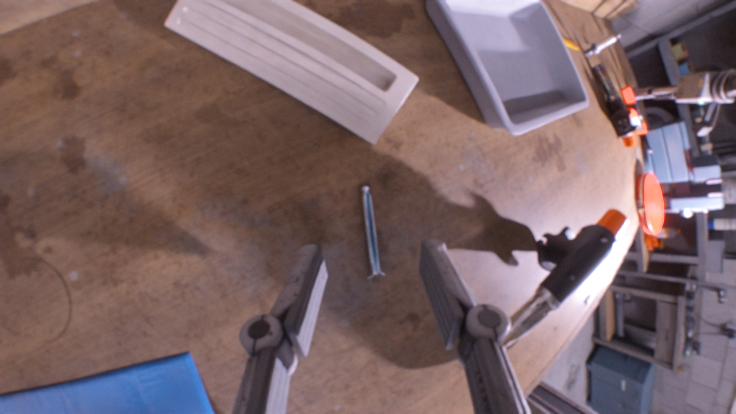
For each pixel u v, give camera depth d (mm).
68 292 90
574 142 277
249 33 124
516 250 215
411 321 173
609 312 1683
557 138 258
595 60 360
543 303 170
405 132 178
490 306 78
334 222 157
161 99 118
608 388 1609
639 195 386
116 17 102
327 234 155
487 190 204
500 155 213
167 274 117
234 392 125
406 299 172
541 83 251
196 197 127
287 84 139
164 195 119
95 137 101
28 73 80
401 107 178
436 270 103
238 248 135
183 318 119
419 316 175
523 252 219
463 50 177
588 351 1882
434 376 178
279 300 87
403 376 169
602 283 301
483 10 220
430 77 189
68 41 90
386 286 167
